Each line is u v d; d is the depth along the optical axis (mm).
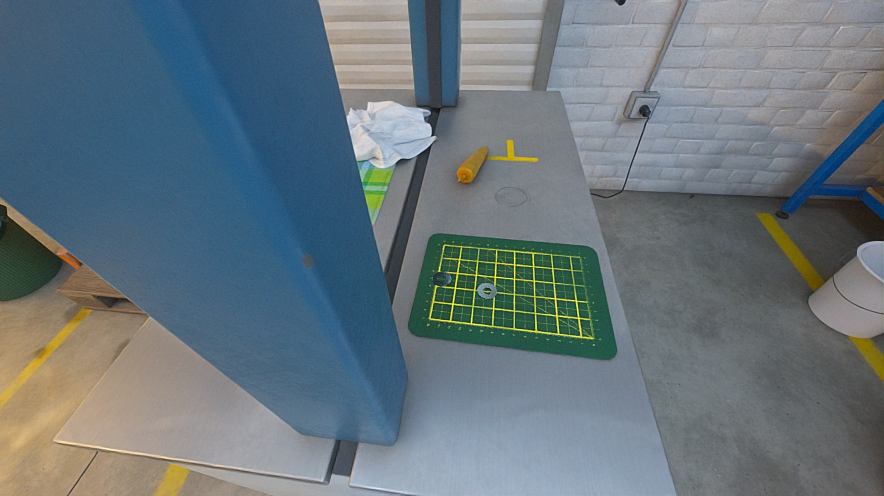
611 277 440
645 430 319
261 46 85
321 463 311
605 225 1656
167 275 128
